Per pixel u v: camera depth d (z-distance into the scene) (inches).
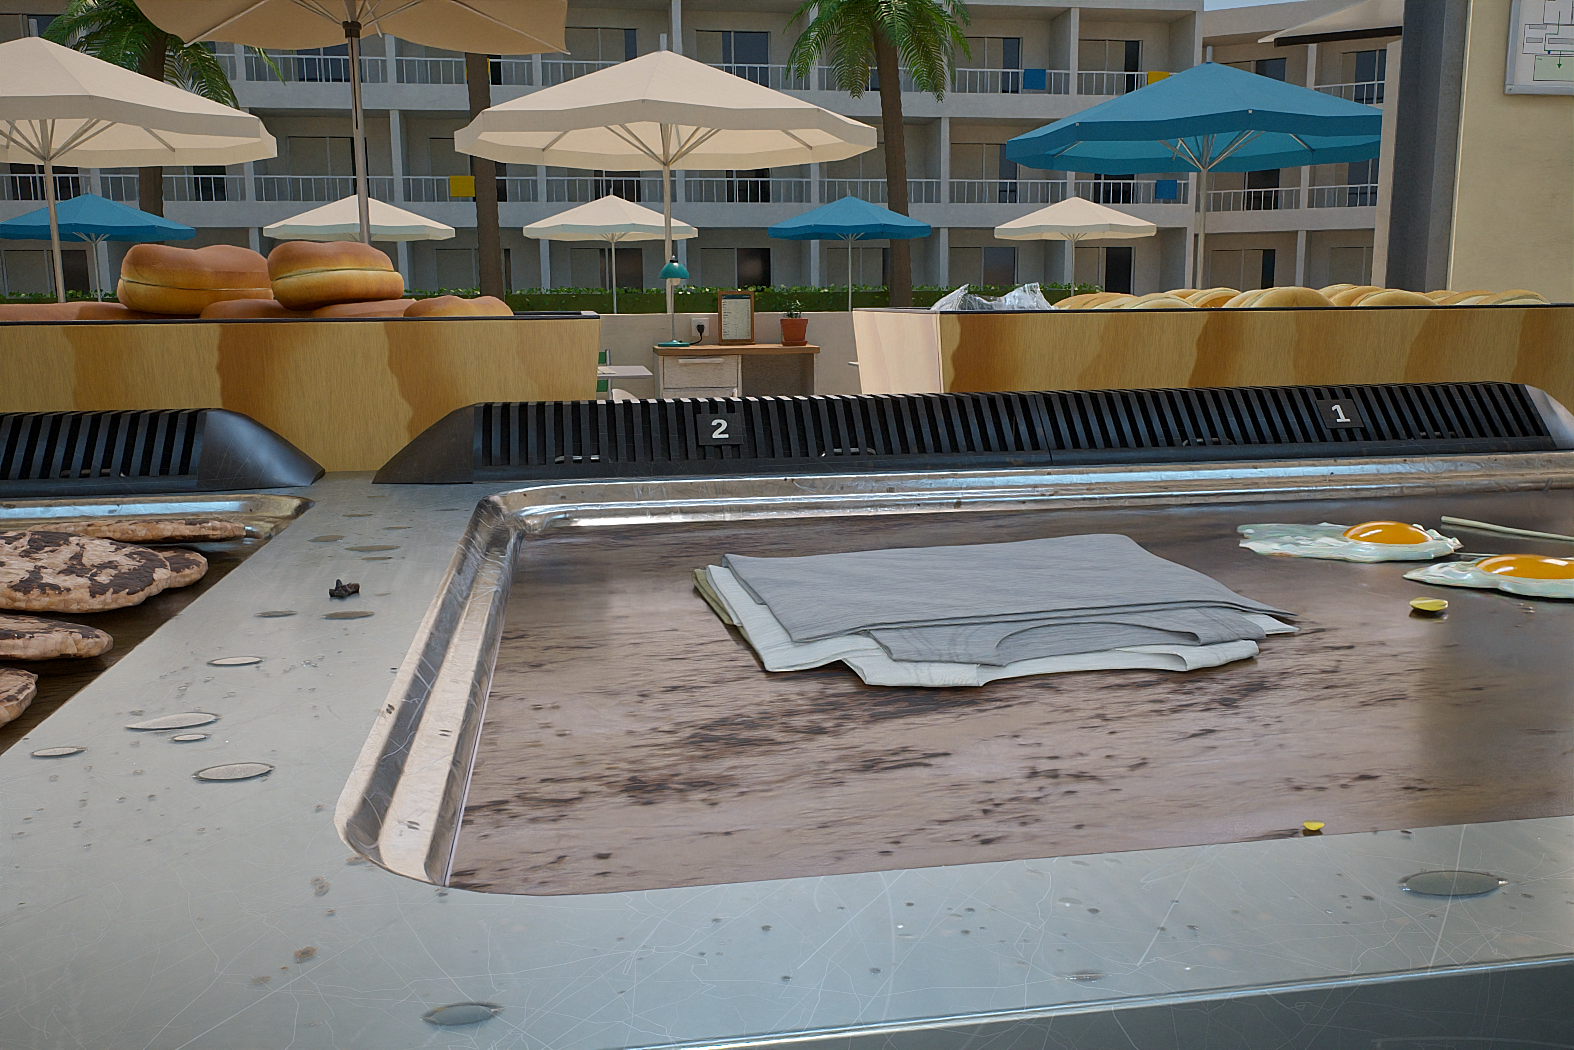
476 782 16.27
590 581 27.79
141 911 10.76
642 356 248.96
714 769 16.65
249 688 16.93
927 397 39.45
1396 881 11.10
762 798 15.67
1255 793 15.69
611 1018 9.10
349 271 43.35
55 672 21.29
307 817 12.68
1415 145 112.76
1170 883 11.10
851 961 9.85
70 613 25.33
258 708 16.10
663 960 9.89
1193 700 19.30
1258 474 38.38
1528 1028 9.83
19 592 22.98
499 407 37.02
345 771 13.92
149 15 216.41
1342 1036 9.57
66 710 16.09
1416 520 34.32
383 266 46.33
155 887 11.20
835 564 26.73
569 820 15.06
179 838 12.21
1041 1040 9.16
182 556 28.31
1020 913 10.59
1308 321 45.01
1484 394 41.74
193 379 38.00
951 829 14.71
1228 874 11.26
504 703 19.45
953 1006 9.21
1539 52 106.76
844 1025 8.98
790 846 14.30
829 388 255.91
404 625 20.15
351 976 9.69
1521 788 15.78
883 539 32.30
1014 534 32.81
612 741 17.74
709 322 249.94
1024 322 43.36
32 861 11.74
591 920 10.53
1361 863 11.46
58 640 20.49
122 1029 9.01
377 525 29.13
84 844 12.10
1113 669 20.88
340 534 28.05
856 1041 8.93
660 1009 9.21
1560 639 22.49
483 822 15.03
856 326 55.75
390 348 38.68
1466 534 32.28
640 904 10.80
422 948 10.10
